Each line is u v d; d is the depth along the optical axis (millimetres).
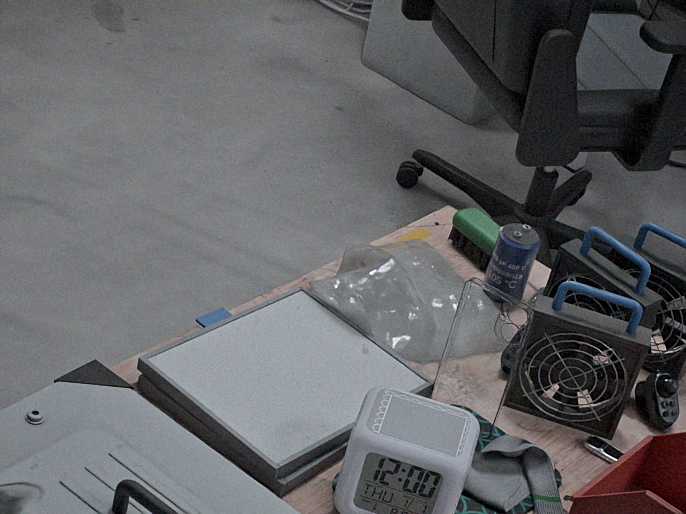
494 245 1913
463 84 3893
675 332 1807
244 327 1701
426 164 3576
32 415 1515
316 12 4258
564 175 3835
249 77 3894
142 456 1478
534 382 1734
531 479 1626
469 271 1934
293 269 3283
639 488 1664
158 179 3446
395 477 1487
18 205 3259
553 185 3343
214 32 4044
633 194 3832
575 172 3855
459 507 1583
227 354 1658
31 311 2993
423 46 3925
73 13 3966
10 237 3165
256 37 4070
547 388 1729
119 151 3503
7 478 1419
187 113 3695
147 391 1623
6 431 1500
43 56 3765
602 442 1709
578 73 3092
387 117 3880
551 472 1632
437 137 3853
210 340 1671
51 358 2897
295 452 1559
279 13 4207
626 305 1644
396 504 1505
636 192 3843
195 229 3324
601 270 1749
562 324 1662
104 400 1564
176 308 3095
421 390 1677
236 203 3435
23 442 1493
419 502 1497
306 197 3514
